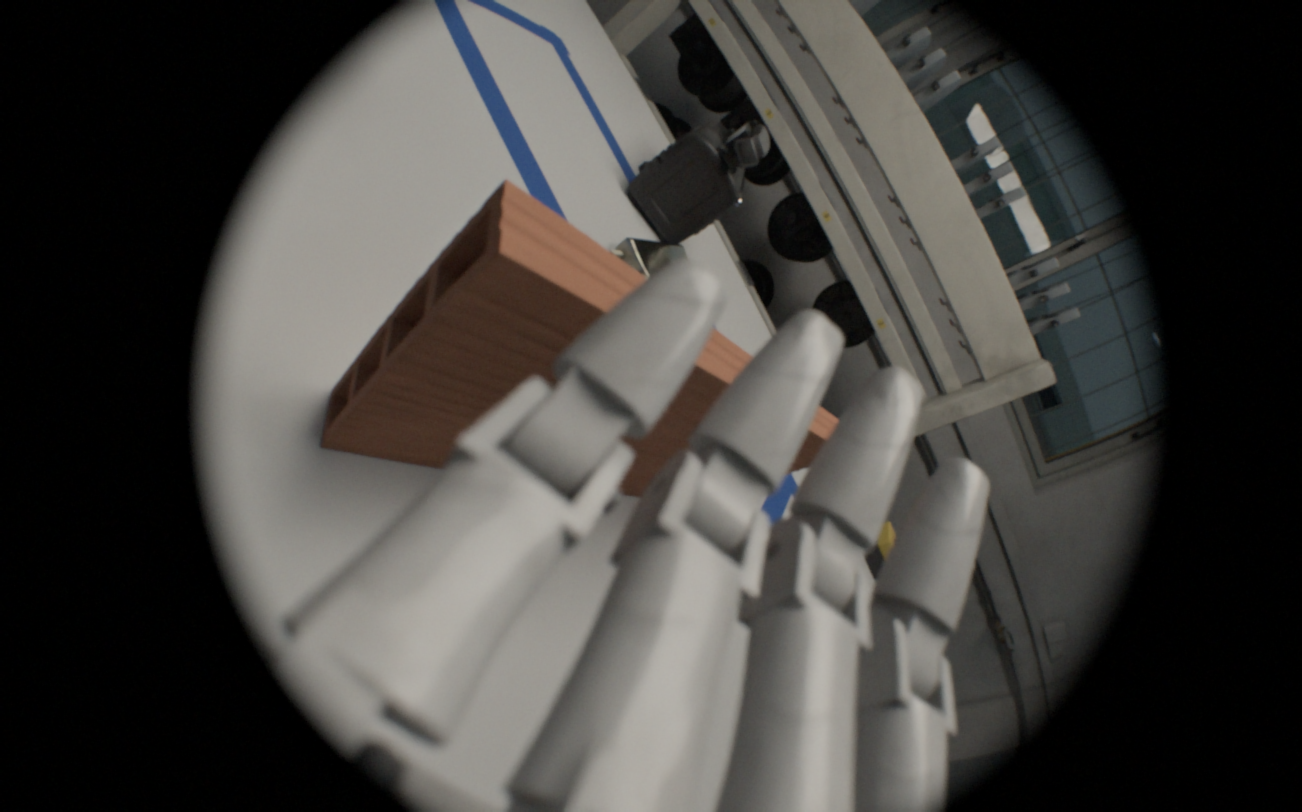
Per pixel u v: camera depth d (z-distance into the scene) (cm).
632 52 154.0
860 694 5.5
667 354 5.0
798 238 115.6
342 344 18.2
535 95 42.7
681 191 49.6
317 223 18.9
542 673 19.8
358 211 21.2
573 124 47.3
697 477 5.2
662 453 23.4
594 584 24.7
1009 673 158.1
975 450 142.4
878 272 142.5
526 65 43.8
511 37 43.6
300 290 17.3
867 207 90.7
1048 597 144.7
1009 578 149.7
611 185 48.8
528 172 36.0
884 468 6.5
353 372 15.5
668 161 47.6
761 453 5.5
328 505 15.4
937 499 7.0
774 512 49.1
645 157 62.9
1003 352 86.3
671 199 50.4
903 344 145.4
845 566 6.0
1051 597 144.2
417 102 27.7
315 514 14.9
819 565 5.7
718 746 26.9
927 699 5.6
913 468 155.0
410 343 11.6
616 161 53.1
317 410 16.4
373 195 22.3
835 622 5.0
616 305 5.3
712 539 5.1
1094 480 129.0
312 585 13.8
